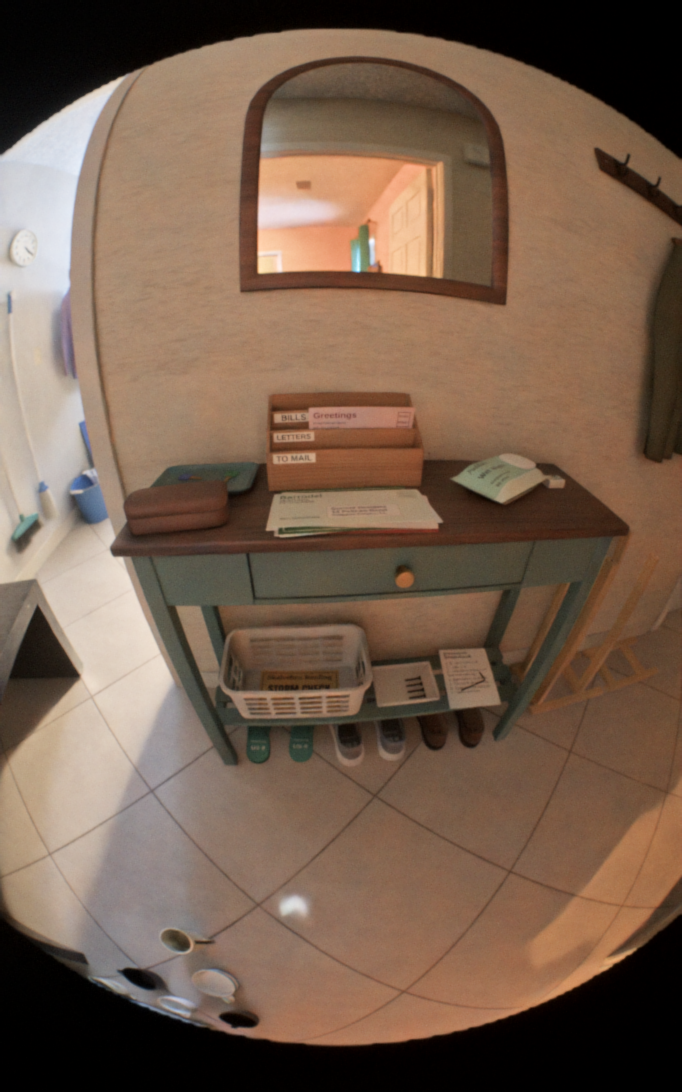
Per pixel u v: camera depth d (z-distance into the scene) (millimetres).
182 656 665
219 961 408
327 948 483
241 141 406
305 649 1000
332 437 656
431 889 623
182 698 1130
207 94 296
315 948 482
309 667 1030
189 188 456
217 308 608
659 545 1036
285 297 612
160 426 722
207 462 778
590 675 1038
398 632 1103
